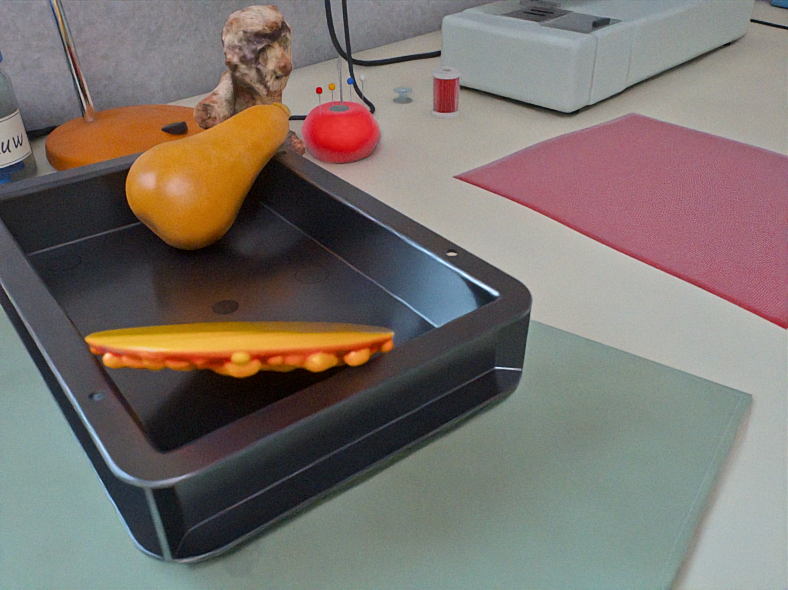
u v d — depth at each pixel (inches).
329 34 35.58
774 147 25.48
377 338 11.87
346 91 31.68
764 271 18.59
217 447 10.32
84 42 27.60
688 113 28.55
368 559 11.39
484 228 20.84
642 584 10.96
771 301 17.44
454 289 14.63
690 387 14.70
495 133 27.15
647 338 16.32
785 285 18.02
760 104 29.23
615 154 25.19
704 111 28.70
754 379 15.08
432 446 13.41
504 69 29.12
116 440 10.48
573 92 27.51
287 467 11.92
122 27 28.38
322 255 18.21
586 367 15.28
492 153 25.53
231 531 11.15
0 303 16.61
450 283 14.67
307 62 35.26
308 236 19.04
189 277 17.42
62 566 11.40
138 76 29.56
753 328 16.57
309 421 10.83
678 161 24.58
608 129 27.22
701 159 24.68
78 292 16.93
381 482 12.70
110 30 28.11
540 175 23.83
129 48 28.88
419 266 15.37
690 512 12.07
